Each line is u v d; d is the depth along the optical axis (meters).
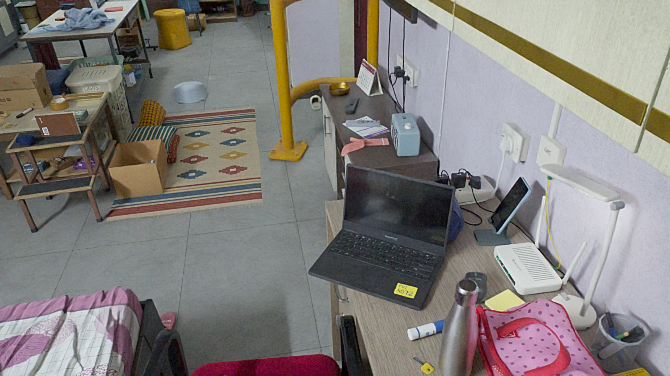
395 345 1.074
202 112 4.123
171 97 4.439
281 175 3.205
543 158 1.263
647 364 1.014
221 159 3.404
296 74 4.209
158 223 2.782
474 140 1.715
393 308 1.167
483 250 1.340
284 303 2.228
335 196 2.975
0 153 3.575
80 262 2.509
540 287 1.179
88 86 3.354
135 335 1.573
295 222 2.758
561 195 1.242
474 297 0.887
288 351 1.999
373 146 2.183
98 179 3.220
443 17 0.881
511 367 0.912
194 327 2.120
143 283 2.364
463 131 1.800
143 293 2.306
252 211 2.861
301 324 2.120
